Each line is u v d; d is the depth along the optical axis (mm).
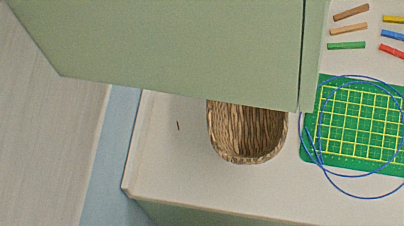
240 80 1021
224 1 809
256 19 838
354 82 1708
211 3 819
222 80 1031
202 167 1655
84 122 1280
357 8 1751
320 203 1636
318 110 1692
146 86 1103
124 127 1548
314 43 879
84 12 893
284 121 1597
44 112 1089
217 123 1634
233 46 918
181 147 1667
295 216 1627
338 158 1661
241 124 1675
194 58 973
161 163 1656
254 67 970
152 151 1663
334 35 1747
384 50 1729
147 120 1660
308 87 1012
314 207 1633
